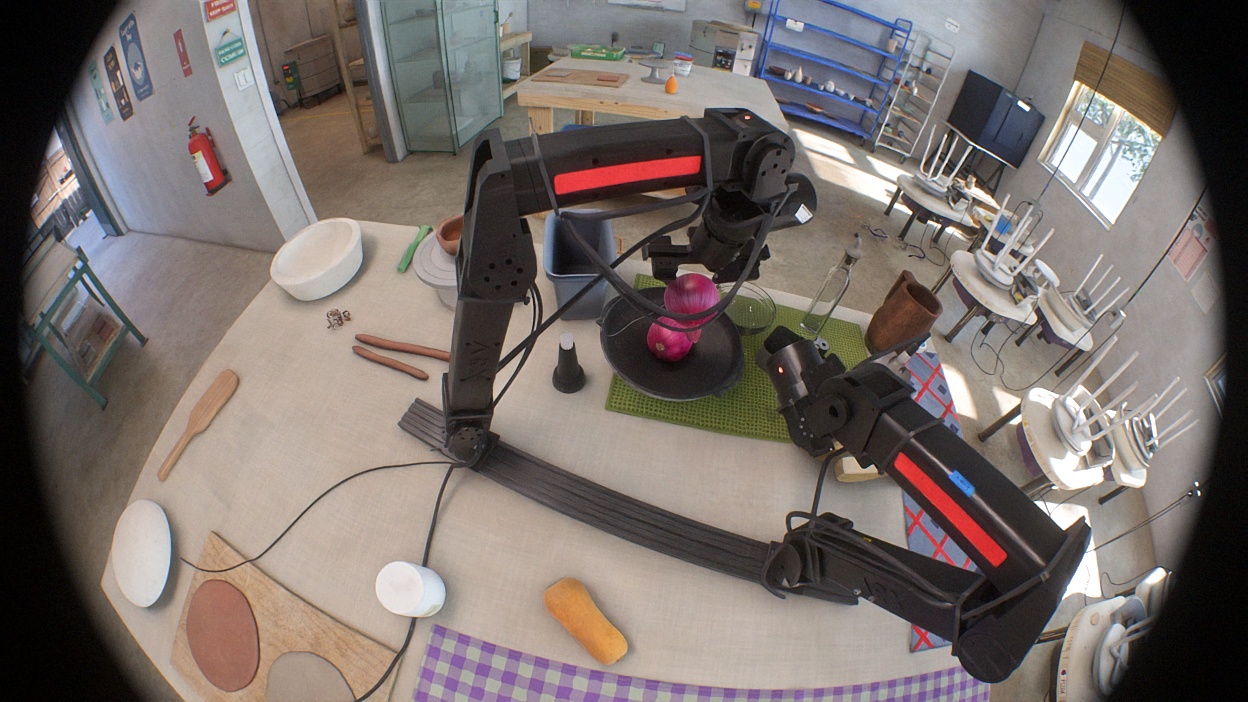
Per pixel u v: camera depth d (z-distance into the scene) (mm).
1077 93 1977
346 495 504
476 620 424
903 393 284
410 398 632
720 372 660
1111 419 1126
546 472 557
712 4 3654
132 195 1775
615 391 678
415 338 716
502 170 234
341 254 746
